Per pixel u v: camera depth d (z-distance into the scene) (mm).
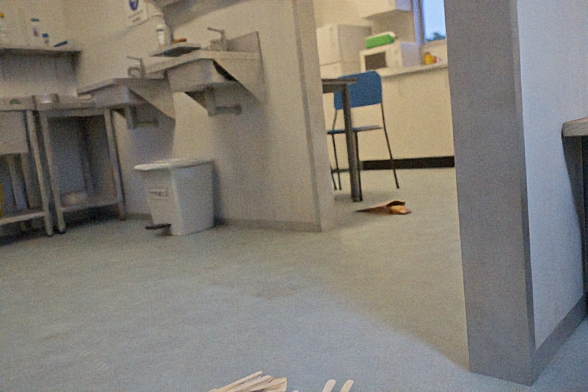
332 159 5183
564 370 901
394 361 1006
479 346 913
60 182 3621
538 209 896
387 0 4832
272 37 2333
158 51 2722
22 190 3436
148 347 1215
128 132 3316
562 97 998
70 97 3651
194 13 2672
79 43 3553
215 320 1346
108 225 3299
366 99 3470
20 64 3423
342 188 3857
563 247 1008
